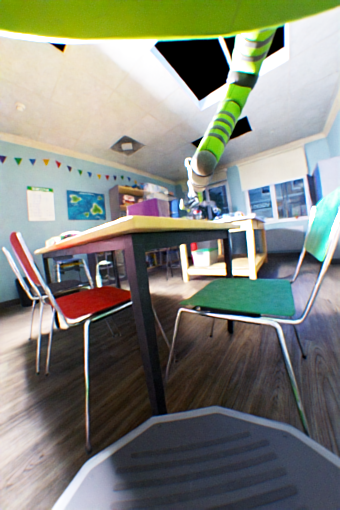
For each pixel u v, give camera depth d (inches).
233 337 37.81
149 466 8.80
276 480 7.15
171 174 183.15
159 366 17.32
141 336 16.65
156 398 16.61
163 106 79.53
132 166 151.35
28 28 5.13
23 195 86.90
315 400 18.09
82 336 46.10
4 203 79.18
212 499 6.88
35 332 48.97
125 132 98.64
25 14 4.68
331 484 6.42
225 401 21.24
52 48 43.55
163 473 8.38
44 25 5.16
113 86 63.29
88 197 121.20
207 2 5.08
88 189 121.82
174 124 95.98
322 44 46.58
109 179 137.25
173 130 102.32
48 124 78.23
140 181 166.52
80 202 116.05
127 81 61.77
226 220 78.56
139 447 10.10
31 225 90.46
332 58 51.30
